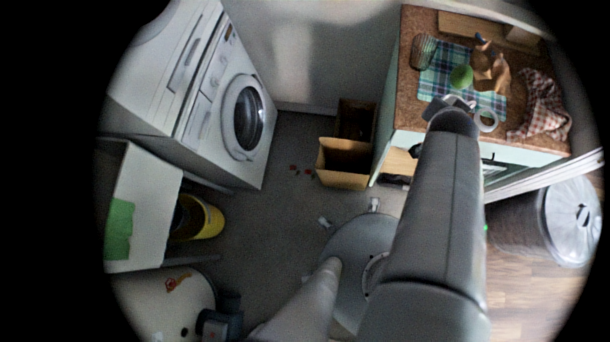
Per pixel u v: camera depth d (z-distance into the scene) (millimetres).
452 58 732
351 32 971
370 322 137
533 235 1025
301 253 1453
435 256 147
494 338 1318
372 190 1548
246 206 1524
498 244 1379
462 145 251
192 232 1478
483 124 656
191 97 768
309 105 1599
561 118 611
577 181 959
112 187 947
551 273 1405
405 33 759
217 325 1035
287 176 1572
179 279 989
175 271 1176
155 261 883
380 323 130
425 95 697
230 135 1005
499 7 648
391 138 804
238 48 1012
